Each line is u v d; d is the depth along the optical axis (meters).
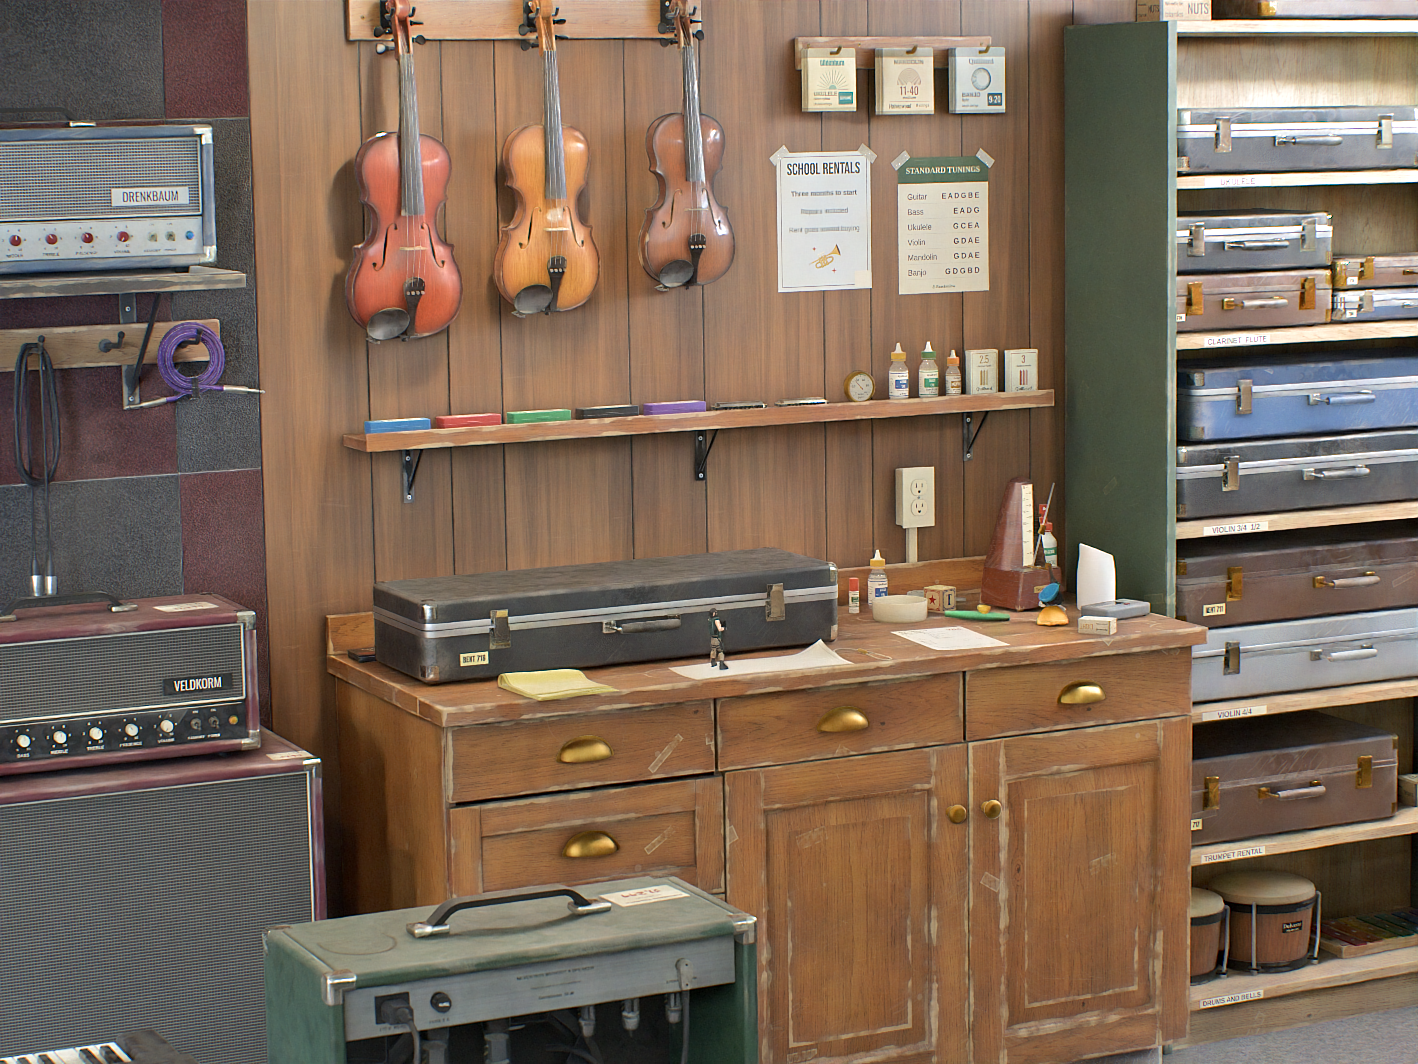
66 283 4.866
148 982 4.876
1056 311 6.030
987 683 5.404
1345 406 5.998
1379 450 6.036
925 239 5.882
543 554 5.610
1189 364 5.967
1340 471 5.940
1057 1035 5.558
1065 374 6.049
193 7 5.208
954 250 5.913
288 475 5.379
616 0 5.524
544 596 5.184
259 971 4.956
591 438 5.625
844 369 5.839
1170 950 5.646
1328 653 6.031
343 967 3.337
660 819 5.162
